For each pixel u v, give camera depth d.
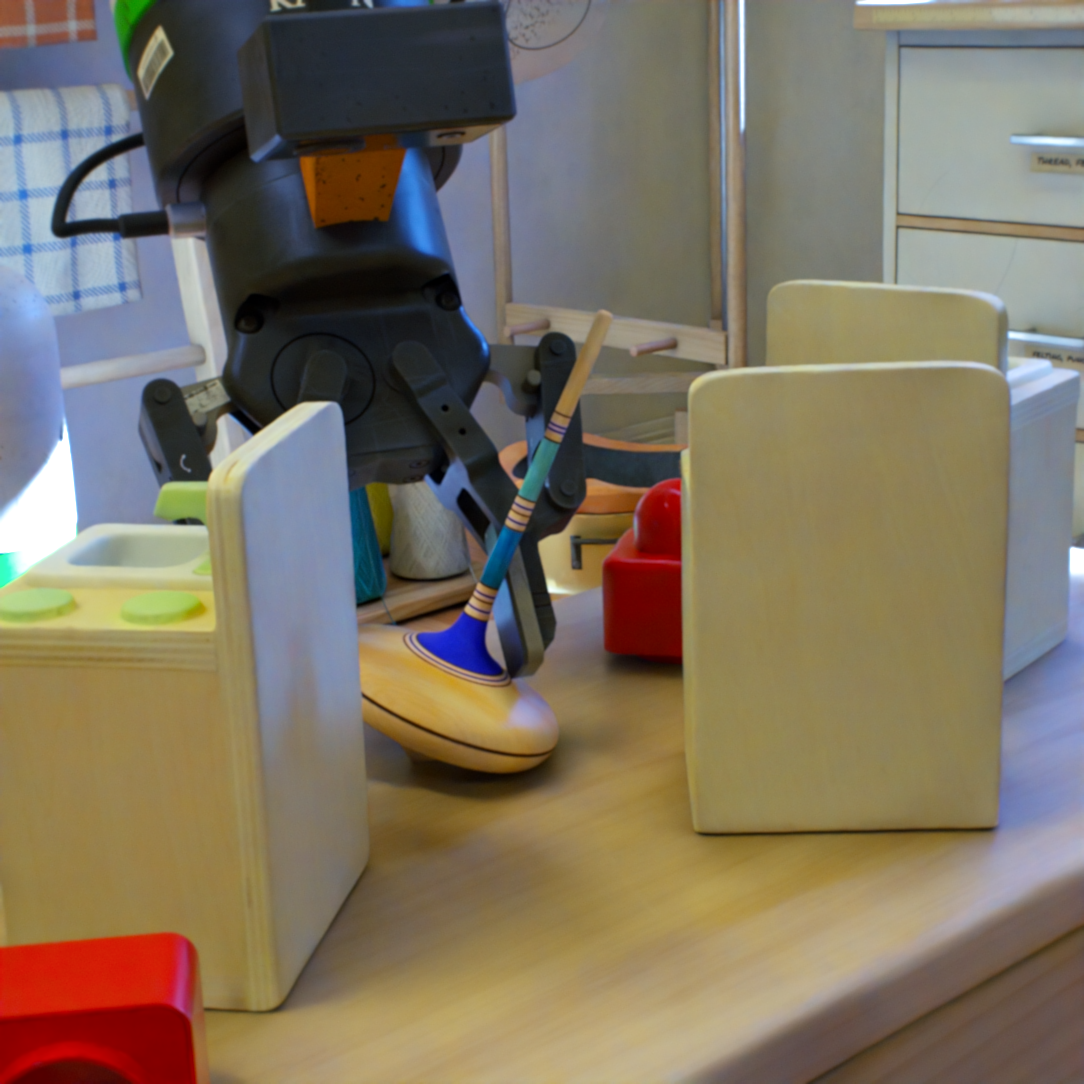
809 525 0.545
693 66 3.268
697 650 0.556
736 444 0.540
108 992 0.396
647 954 0.505
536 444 0.648
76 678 0.469
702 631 0.554
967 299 0.643
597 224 3.187
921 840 0.564
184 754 0.469
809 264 3.243
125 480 2.697
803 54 3.166
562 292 3.163
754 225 3.311
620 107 3.177
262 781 0.468
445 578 2.721
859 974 0.494
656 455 2.572
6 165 2.276
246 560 0.454
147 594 0.478
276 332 0.630
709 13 3.074
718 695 0.559
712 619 0.553
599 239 3.196
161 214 0.643
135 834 0.477
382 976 0.499
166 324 2.697
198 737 0.467
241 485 0.452
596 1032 0.470
